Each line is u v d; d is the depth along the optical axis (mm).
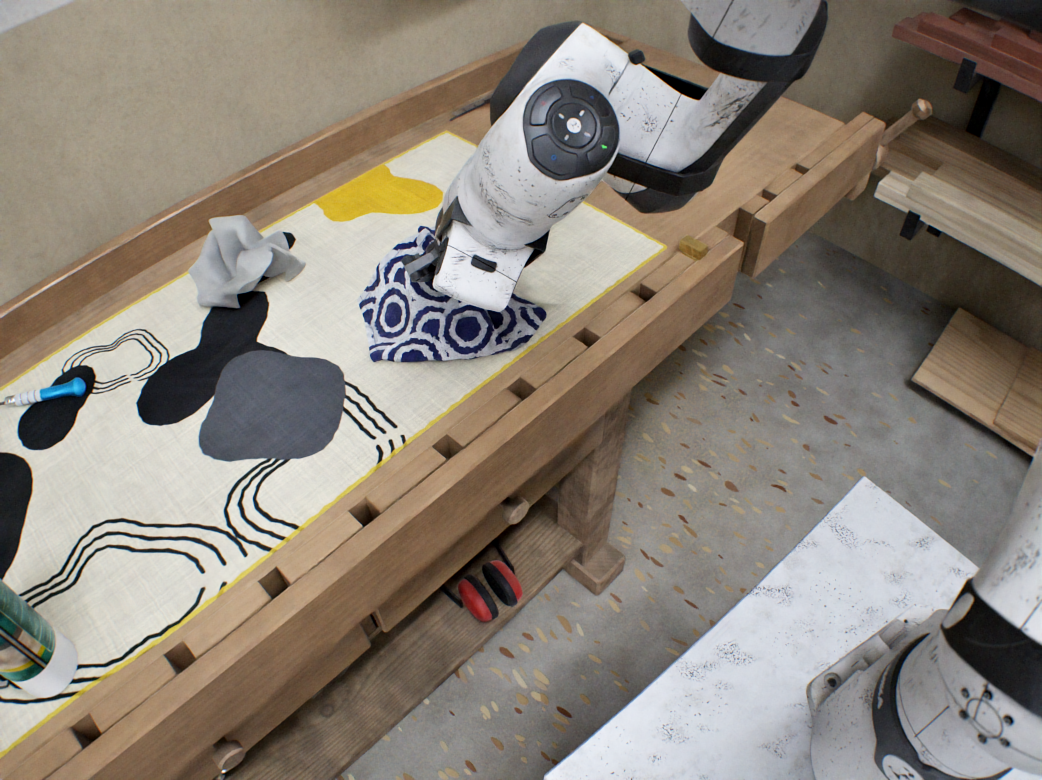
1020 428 1703
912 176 1699
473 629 1316
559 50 520
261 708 805
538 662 1435
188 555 637
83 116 862
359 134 1179
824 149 1095
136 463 705
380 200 999
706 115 490
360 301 845
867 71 1897
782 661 608
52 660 523
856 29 1845
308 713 1206
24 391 773
